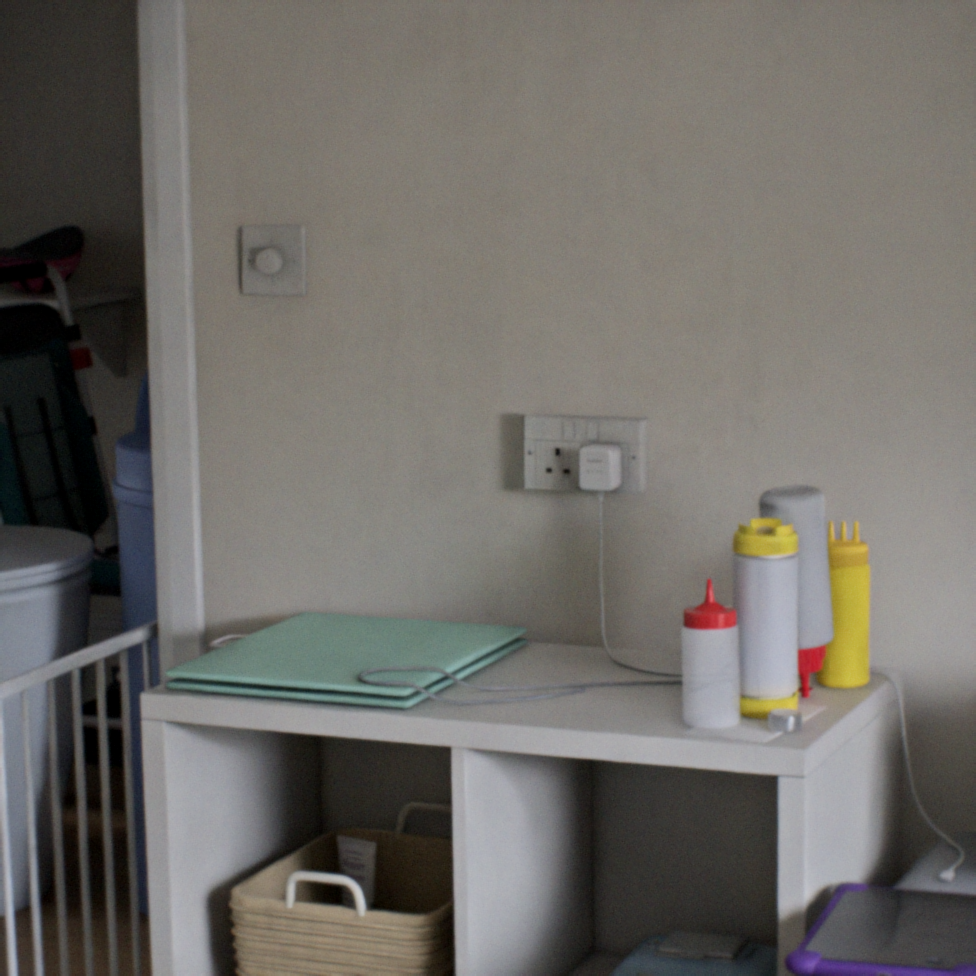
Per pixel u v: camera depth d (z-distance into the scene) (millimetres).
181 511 3529
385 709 3035
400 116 3346
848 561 3068
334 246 3407
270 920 3159
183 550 3537
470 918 3024
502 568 3387
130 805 3584
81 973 4542
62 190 6219
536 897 3202
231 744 3276
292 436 3470
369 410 3423
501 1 3273
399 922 3094
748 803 3281
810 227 3172
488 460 3372
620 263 3267
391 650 3215
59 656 4790
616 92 3236
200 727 3204
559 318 3308
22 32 6197
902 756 3202
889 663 3216
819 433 3206
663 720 2965
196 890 3212
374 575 3456
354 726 3031
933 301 3130
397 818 3465
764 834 3279
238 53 3416
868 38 3111
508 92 3288
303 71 3386
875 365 3168
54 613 4756
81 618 4852
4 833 3309
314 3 3367
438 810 3392
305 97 3391
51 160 6219
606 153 3253
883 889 2874
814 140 3154
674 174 3224
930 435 3155
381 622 3375
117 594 5471
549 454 3305
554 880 3252
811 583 2996
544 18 3256
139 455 4669
